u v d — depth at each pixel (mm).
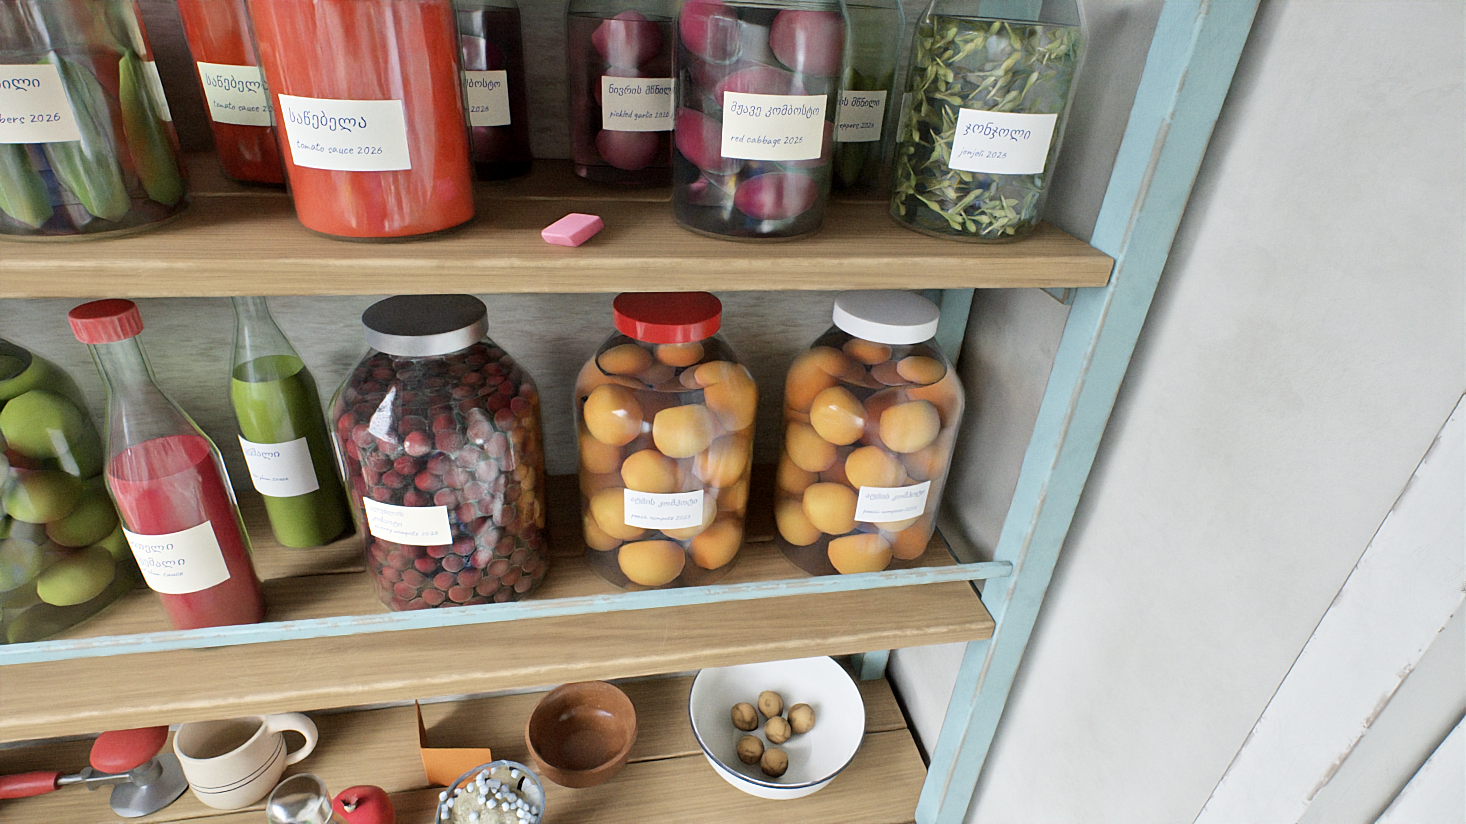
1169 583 515
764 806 828
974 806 801
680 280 428
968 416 780
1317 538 408
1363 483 382
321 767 837
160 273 377
